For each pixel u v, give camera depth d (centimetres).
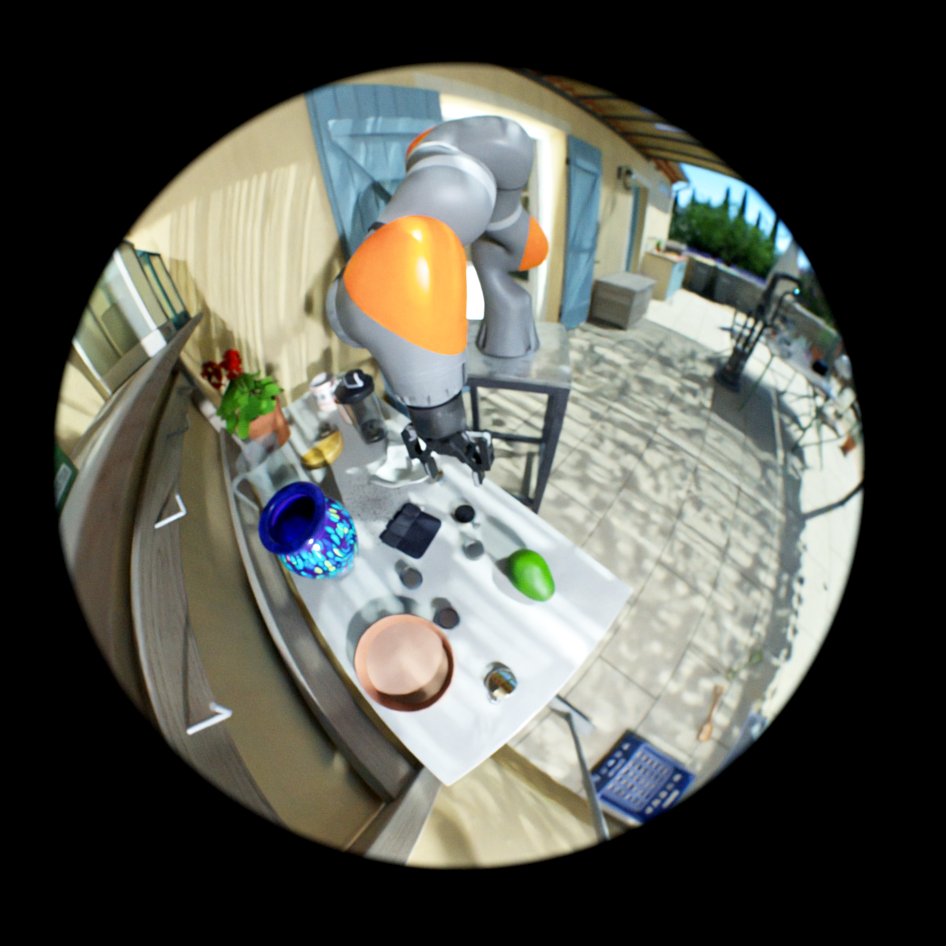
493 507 54.3
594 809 21.4
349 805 13.5
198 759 5.9
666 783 43.0
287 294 92.4
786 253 147.4
